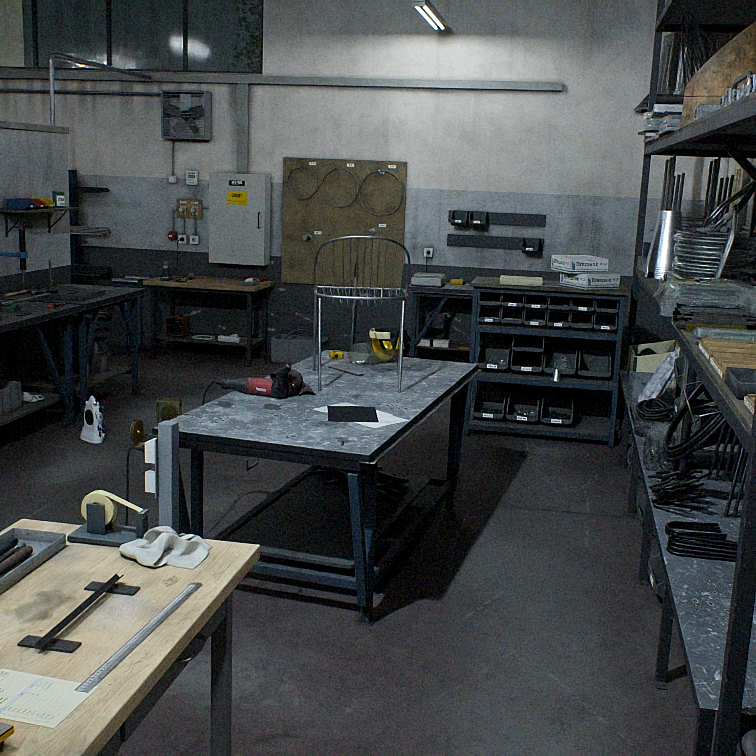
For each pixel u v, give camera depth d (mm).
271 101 9307
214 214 9430
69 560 2404
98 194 9816
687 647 3008
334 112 9214
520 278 6943
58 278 7892
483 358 7405
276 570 4163
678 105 5121
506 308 7039
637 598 4431
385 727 3321
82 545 2501
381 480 5269
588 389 7419
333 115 9221
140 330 9830
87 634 2032
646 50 8596
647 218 8865
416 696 3526
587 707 3498
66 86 9662
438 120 9048
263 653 3795
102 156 9731
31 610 2130
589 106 8775
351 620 4103
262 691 3519
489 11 8780
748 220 7484
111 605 2169
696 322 4130
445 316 9124
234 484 5801
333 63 9129
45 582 2274
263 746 3185
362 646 3882
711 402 4911
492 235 9156
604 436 6906
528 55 8789
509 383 7525
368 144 9212
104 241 9900
